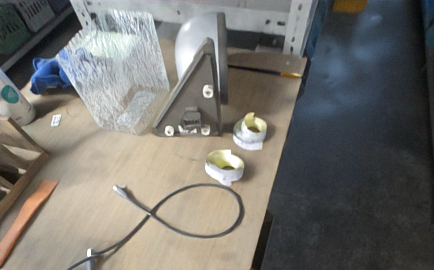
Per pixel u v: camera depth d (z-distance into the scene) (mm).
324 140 1624
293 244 1305
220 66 390
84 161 434
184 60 400
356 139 1616
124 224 374
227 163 408
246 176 405
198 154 430
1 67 1881
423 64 1936
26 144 409
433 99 1618
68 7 2268
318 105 1776
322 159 1553
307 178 1493
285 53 556
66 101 510
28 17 2129
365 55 2020
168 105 387
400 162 1518
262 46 765
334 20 2278
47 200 399
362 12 2321
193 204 385
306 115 1735
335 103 1778
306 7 474
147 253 351
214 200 386
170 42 593
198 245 353
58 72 508
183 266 340
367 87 1842
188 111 391
